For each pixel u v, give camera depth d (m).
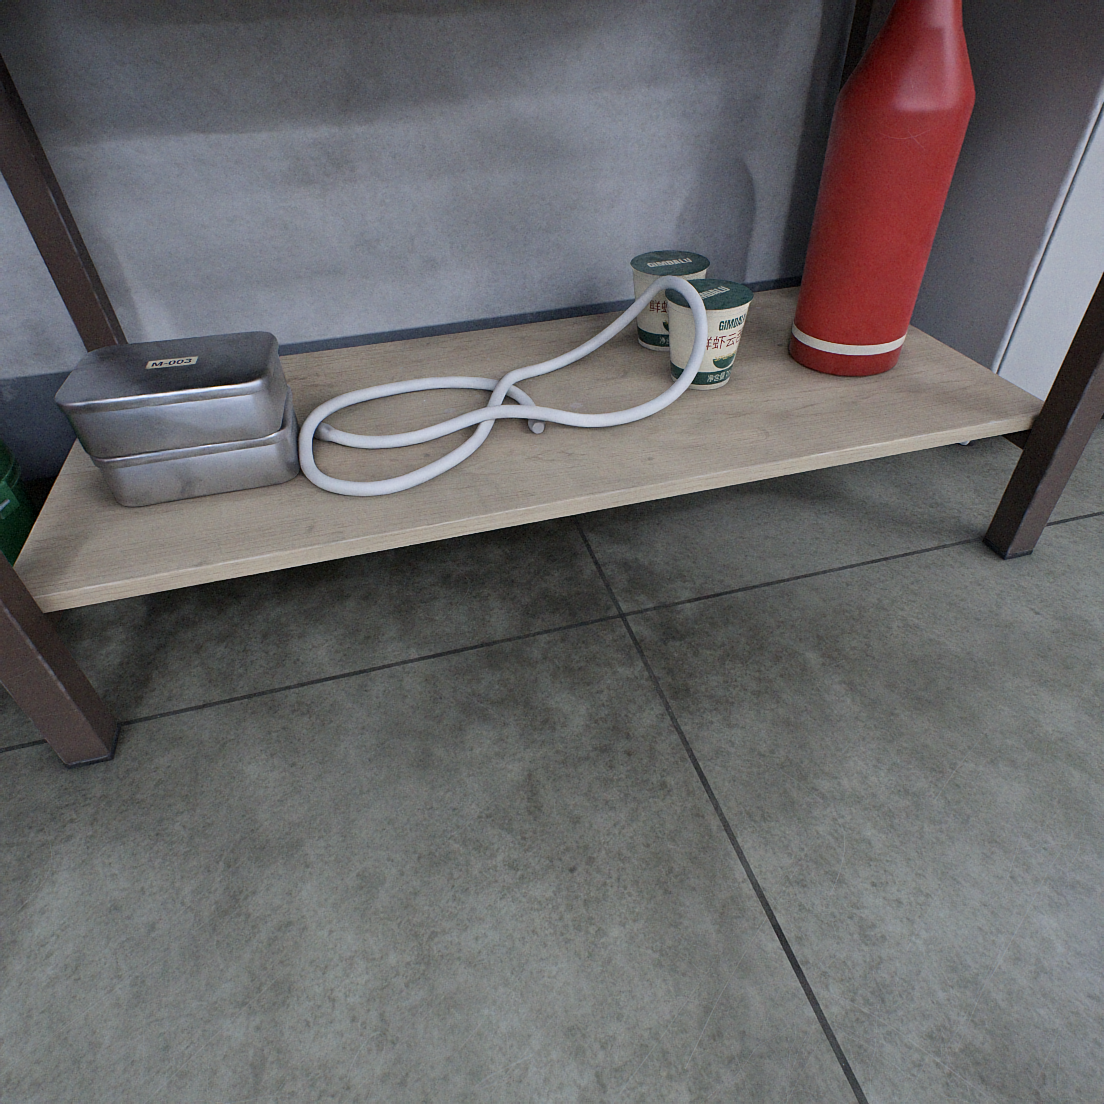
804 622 0.824
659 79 1.001
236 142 0.919
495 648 0.808
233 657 0.811
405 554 0.944
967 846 0.615
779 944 0.559
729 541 0.942
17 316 0.974
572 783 0.672
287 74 0.892
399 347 1.017
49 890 0.612
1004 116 0.914
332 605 0.872
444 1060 0.508
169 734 0.732
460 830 0.640
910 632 0.807
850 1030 0.514
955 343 1.055
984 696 0.736
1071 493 0.999
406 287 1.079
